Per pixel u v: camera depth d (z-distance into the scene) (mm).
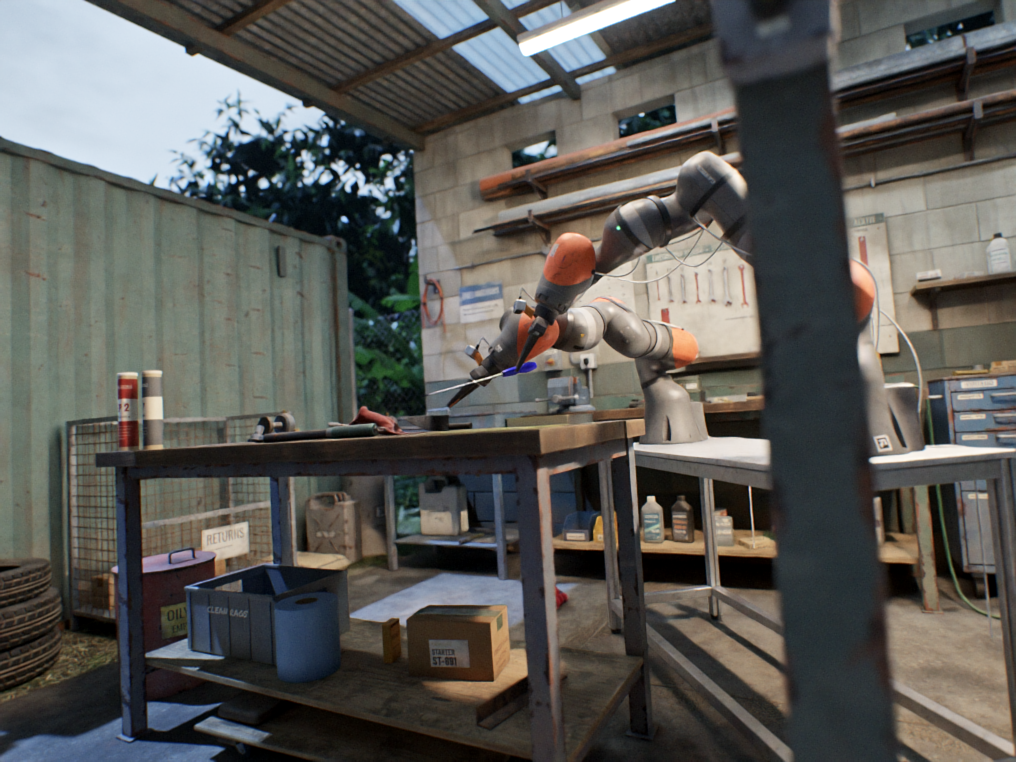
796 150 483
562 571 3361
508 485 3997
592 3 3077
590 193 3559
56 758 1640
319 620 1571
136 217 3324
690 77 3484
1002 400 2367
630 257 1515
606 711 1316
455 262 4248
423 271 4380
